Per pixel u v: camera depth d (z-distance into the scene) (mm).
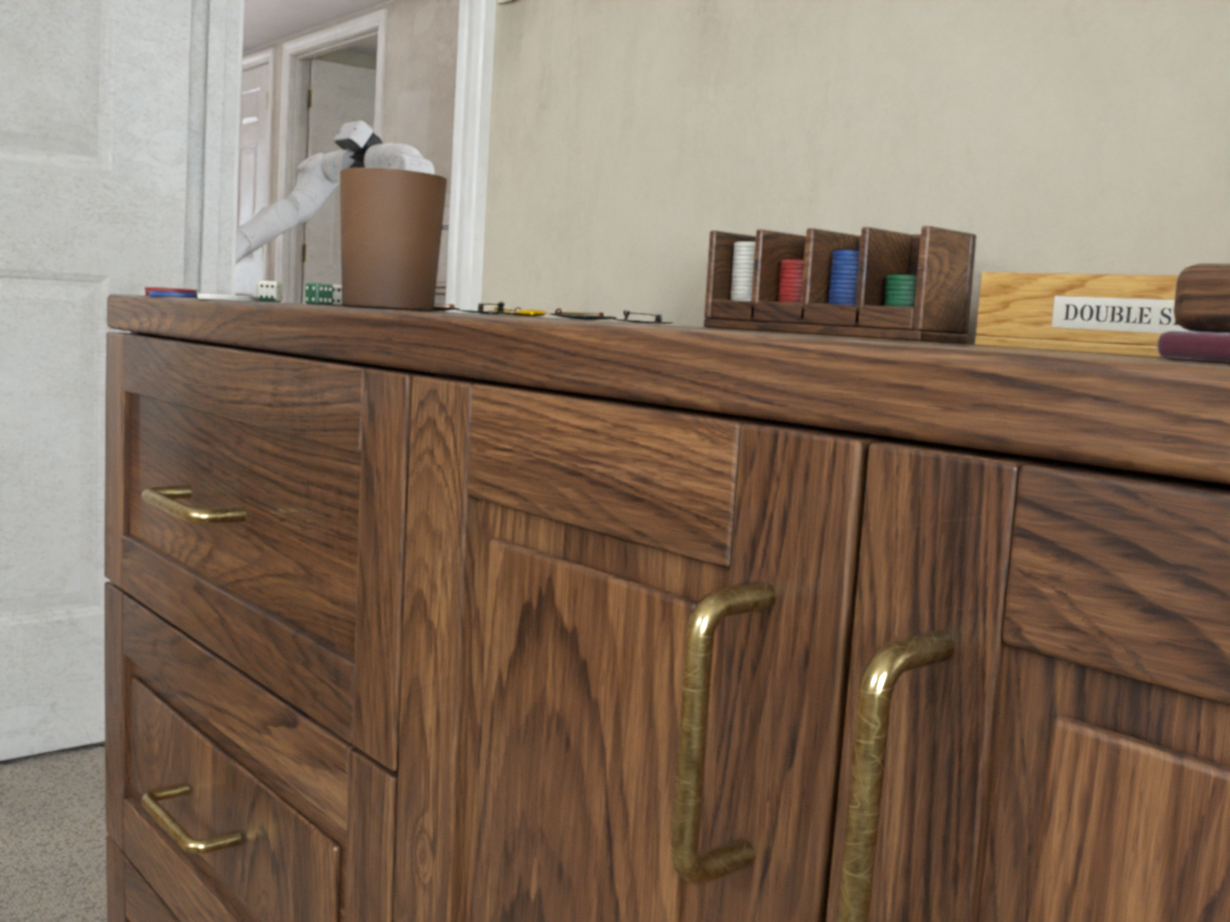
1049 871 304
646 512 419
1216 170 696
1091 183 758
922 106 856
